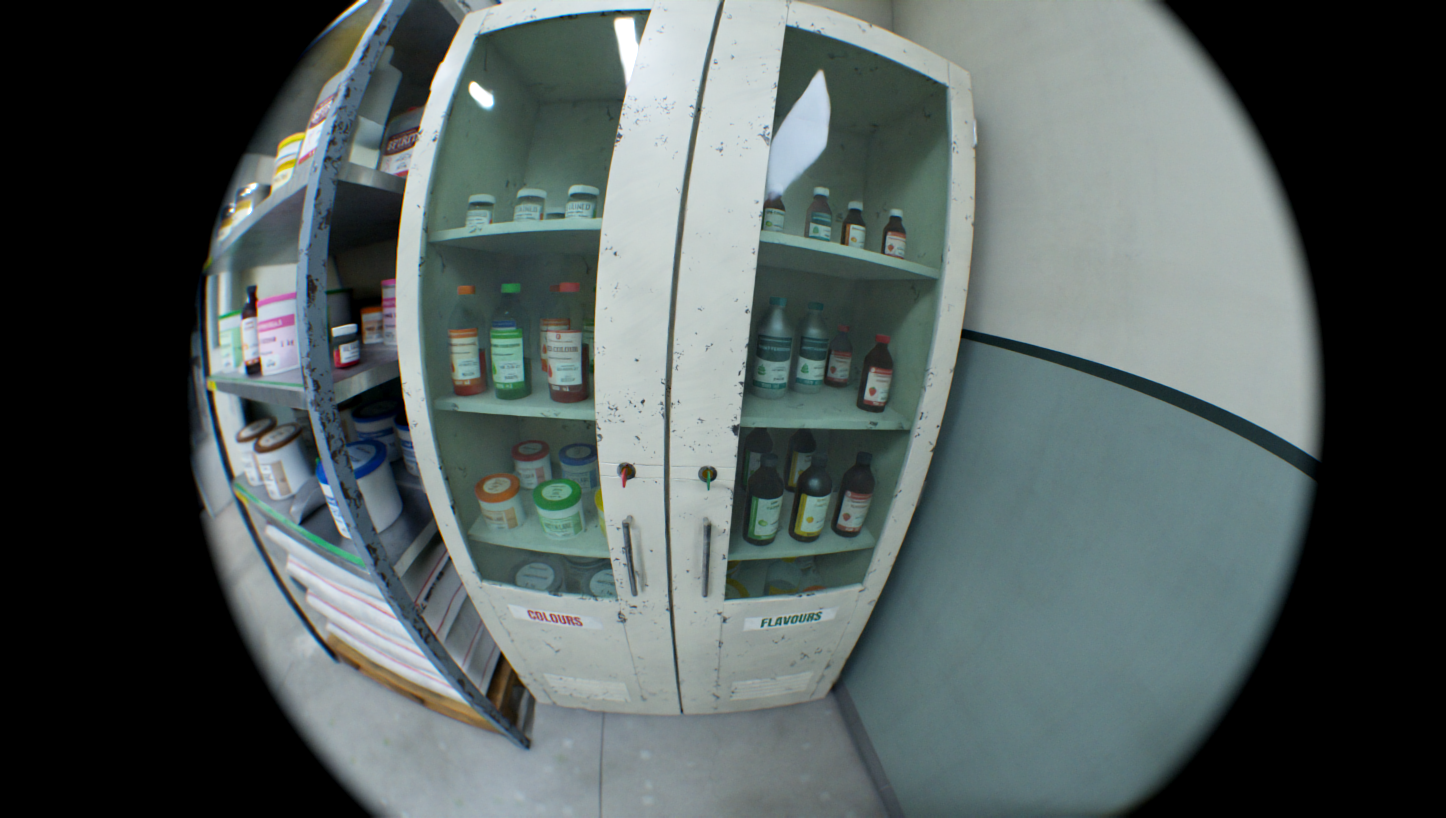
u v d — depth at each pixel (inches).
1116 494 11.18
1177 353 7.85
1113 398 12.01
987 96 17.12
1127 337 10.96
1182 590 5.43
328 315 16.70
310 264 5.95
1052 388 16.43
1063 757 6.79
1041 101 12.42
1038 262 16.84
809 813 19.41
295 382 7.70
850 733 31.00
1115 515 10.98
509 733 18.97
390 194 11.12
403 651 16.20
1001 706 13.89
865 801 20.31
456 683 15.18
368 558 10.71
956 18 15.98
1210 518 5.04
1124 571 9.44
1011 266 19.28
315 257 6.19
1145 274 9.23
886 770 22.09
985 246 21.58
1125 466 10.87
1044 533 15.73
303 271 5.69
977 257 22.60
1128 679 6.15
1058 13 6.36
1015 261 18.85
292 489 10.90
